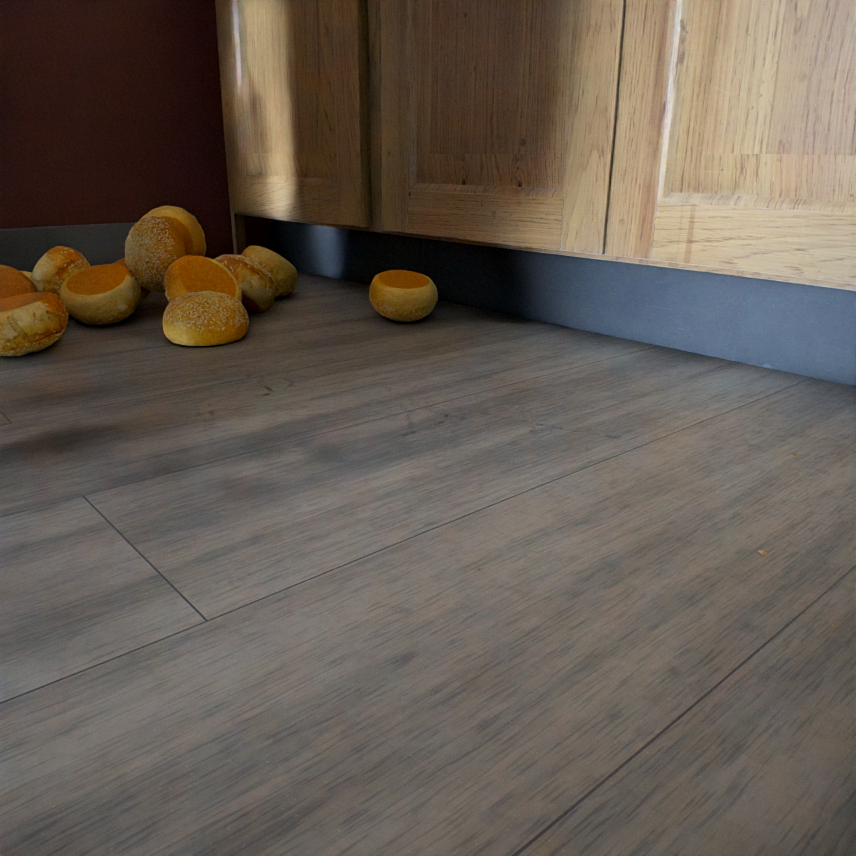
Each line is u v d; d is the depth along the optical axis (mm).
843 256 624
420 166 1004
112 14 1350
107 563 397
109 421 611
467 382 733
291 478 505
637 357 835
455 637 338
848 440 589
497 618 352
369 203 1120
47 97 1316
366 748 274
